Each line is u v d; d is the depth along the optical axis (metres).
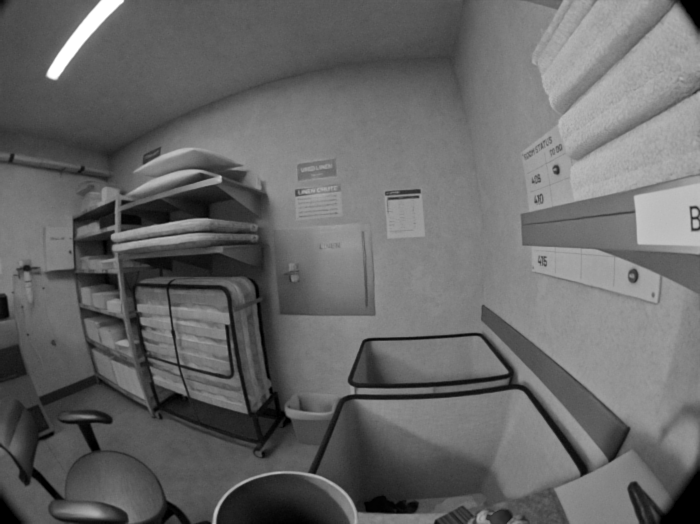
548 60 0.137
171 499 0.744
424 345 1.415
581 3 0.060
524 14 0.443
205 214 1.753
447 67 1.381
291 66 1.493
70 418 0.448
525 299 0.860
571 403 0.434
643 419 0.162
